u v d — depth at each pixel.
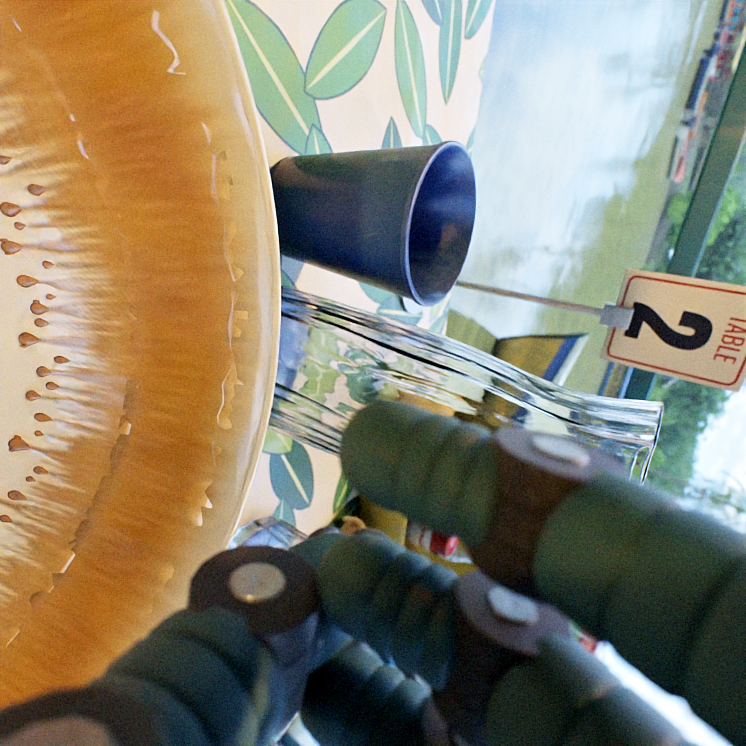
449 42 0.345
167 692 0.050
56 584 0.147
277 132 0.235
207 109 0.113
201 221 0.131
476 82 0.401
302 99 0.242
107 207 0.128
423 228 0.255
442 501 0.056
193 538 0.155
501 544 0.053
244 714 0.054
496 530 0.054
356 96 0.277
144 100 0.112
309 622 0.066
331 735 0.070
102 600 0.149
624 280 0.325
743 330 0.295
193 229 0.132
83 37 0.102
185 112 0.113
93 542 0.151
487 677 0.056
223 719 0.051
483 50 0.394
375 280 0.218
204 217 0.130
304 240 0.229
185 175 0.123
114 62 0.106
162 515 0.155
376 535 0.075
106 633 0.147
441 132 0.375
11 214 0.126
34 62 0.105
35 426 0.148
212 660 0.055
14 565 0.145
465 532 0.056
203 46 0.103
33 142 0.117
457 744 0.065
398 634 0.062
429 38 0.322
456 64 0.363
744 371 0.302
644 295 0.321
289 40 0.224
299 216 0.223
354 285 0.335
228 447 0.155
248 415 0.153
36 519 0.148
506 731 0.051
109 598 0.149
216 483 0.156
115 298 0.141
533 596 0.052
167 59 0.105
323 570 0.070
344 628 0.067
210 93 0.110
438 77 0.347
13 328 0.139
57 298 0.139
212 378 0.151
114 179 0.124
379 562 0.067
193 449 0.155
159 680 0.052
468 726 0.058
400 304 0.404
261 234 0.132
